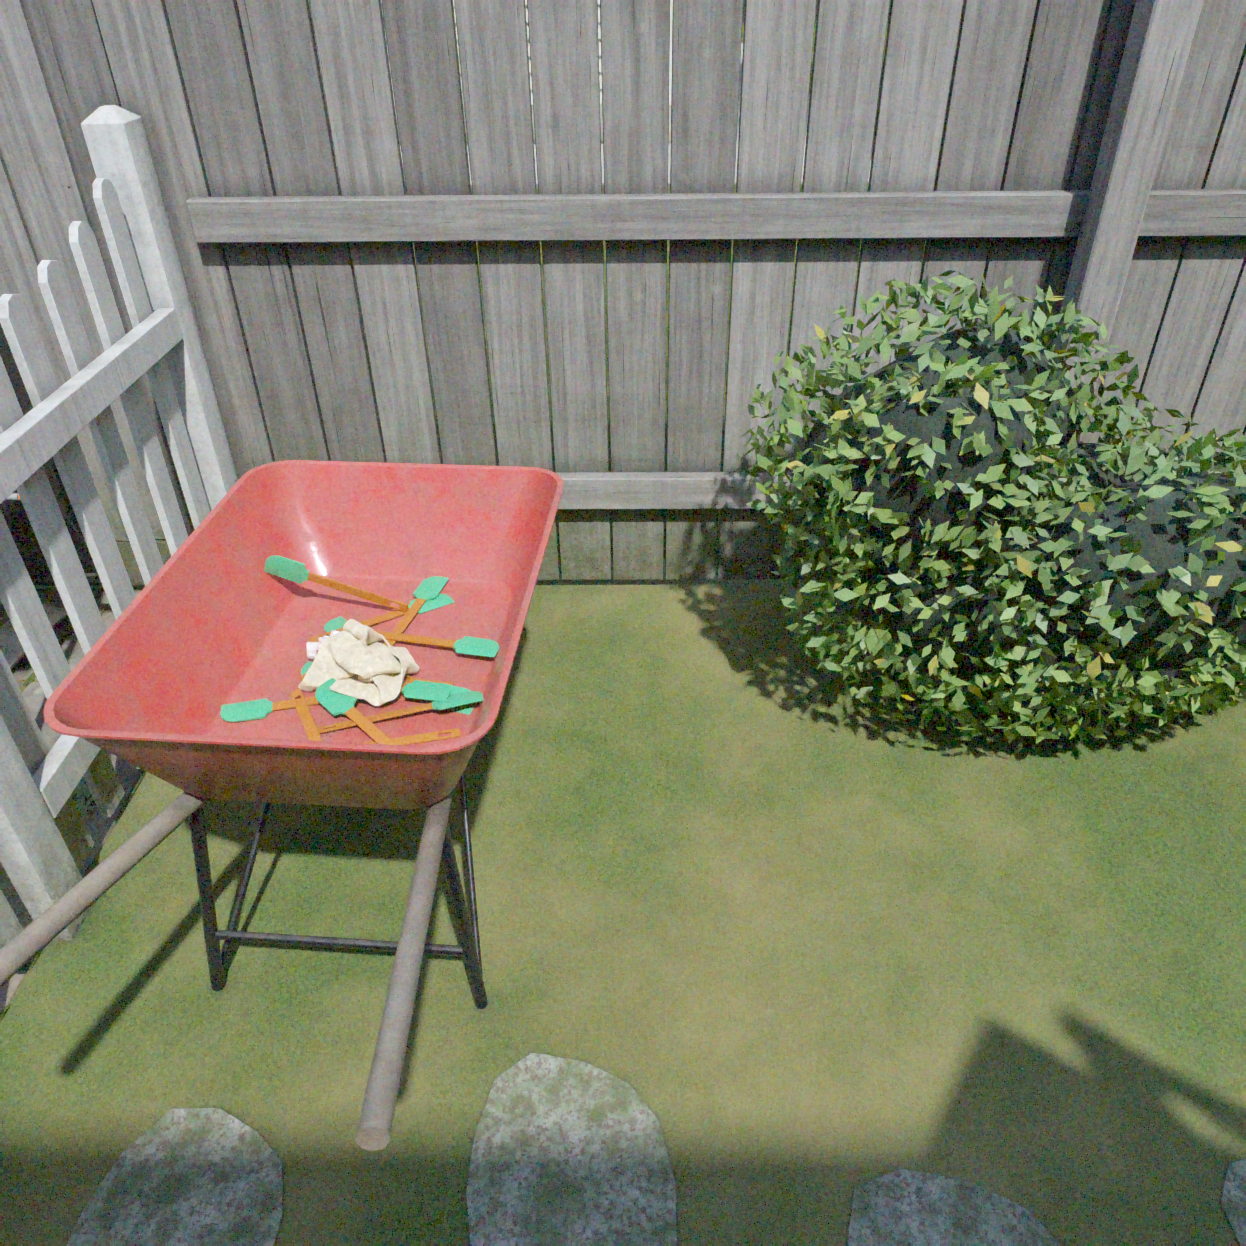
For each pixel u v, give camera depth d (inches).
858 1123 58.80
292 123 80.05
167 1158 57.37
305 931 70.40
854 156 80.94
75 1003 65.87
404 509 75.33
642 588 106.13
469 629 71.08
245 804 80.63
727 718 88.72
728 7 75.01
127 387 77.30
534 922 70.84
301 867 75.18
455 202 81.96
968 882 73.39
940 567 70.39
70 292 72.09
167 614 61.84
